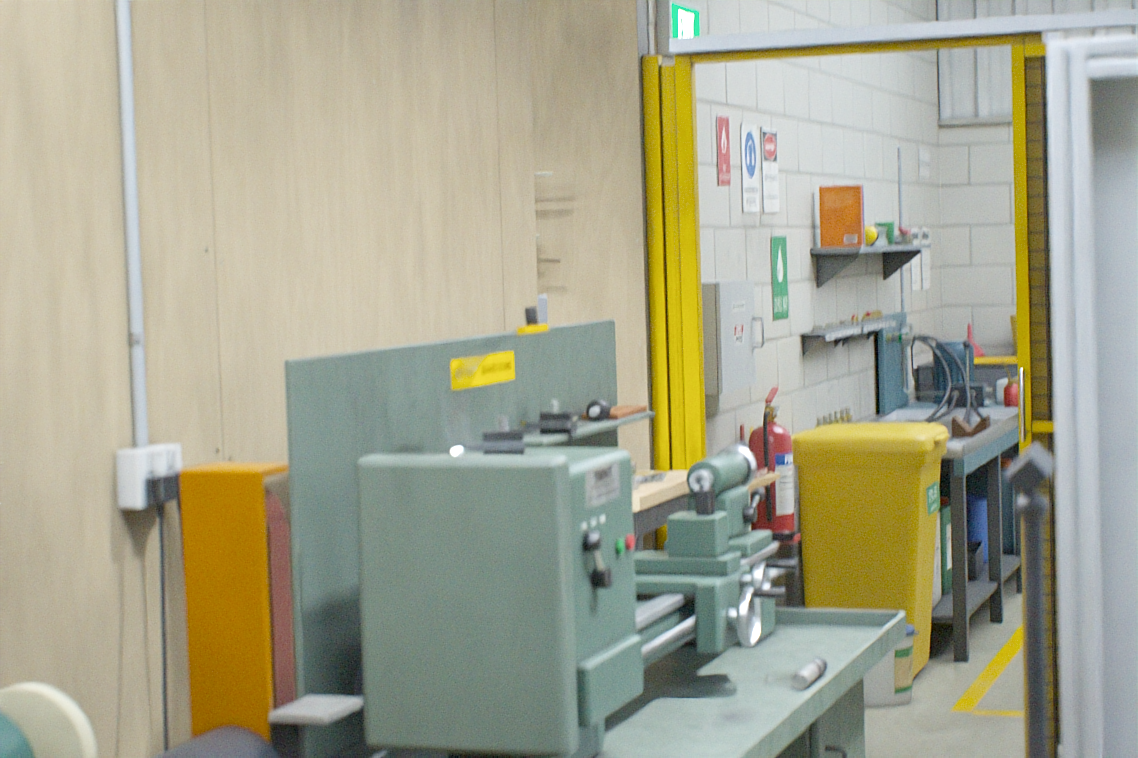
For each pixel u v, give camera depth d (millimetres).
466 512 3150
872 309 9675
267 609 2754
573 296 6668
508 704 3148
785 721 3517
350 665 3401
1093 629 2416
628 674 3355
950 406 9776
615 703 3295
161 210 3214
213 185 3361
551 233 6678
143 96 3170
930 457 7812
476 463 3143
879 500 7790
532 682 3135
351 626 3406
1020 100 6201
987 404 9961
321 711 2746
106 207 3072
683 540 3919
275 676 2771
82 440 3008
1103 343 2438
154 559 3184
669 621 3819
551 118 6655
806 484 7867
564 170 6652
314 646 3285
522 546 3126
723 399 7377
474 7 4369
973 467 8390
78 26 3010
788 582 8191
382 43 3953
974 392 9867
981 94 11171
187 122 3288
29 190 2894
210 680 2778
